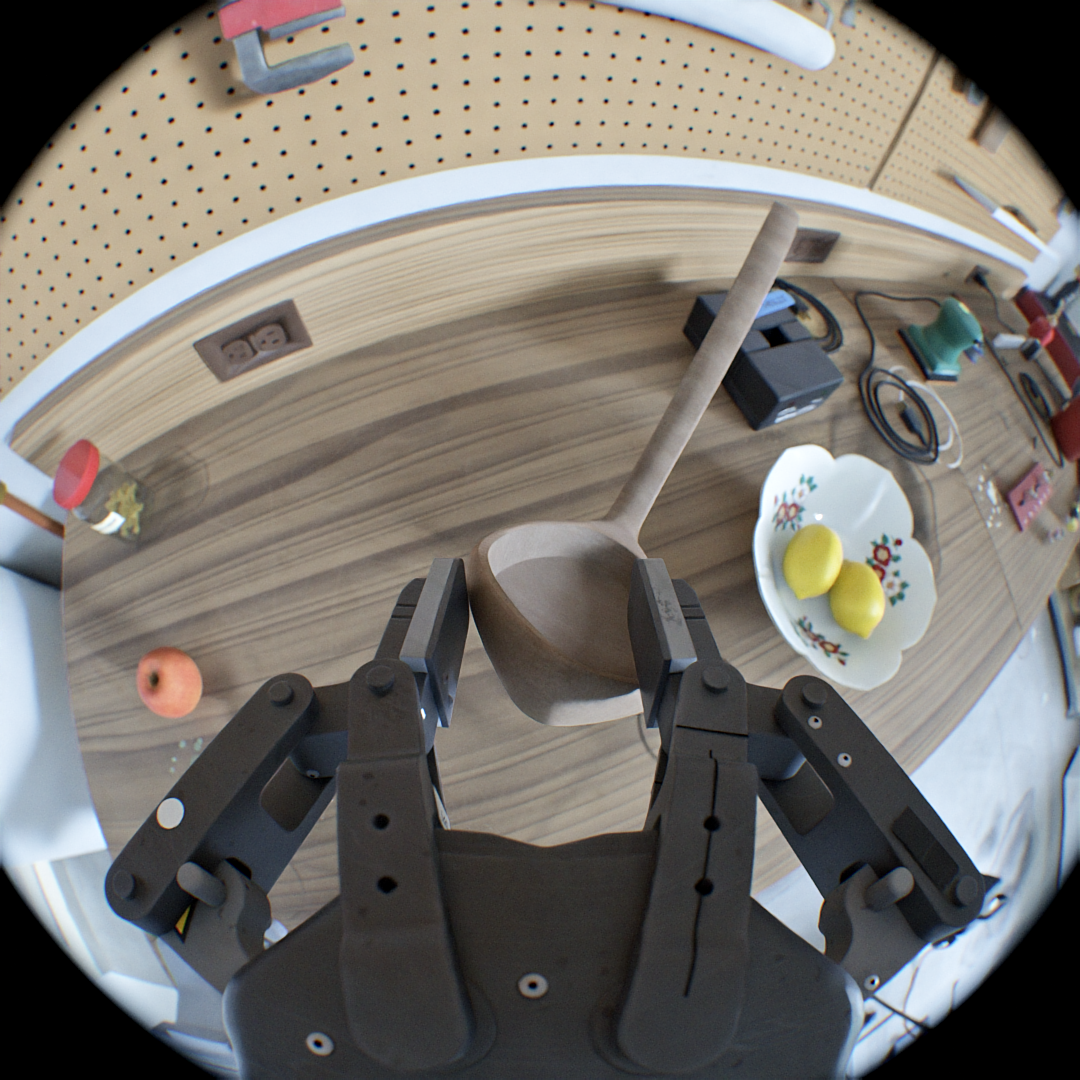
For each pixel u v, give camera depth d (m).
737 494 0.418
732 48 0.214
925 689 0.358
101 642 0.325
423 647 0.085
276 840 0.059
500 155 0.310
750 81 0.252
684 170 0.390
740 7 0.140
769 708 0.073
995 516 0.442
